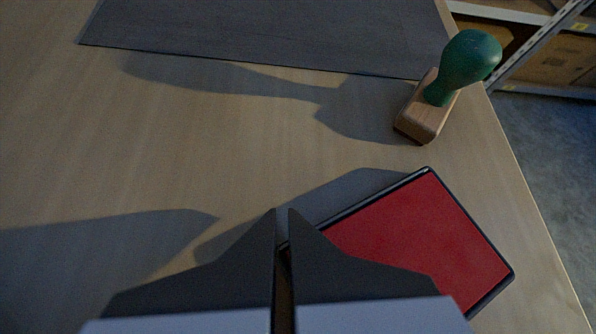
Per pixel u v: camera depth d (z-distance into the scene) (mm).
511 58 1283
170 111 151
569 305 133
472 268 121
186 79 163
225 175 138
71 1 180
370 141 163
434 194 136
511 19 1101
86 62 158
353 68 190
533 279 137
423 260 119
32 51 155
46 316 100
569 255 1161
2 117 134
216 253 119
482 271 121
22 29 162
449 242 125
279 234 128
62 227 114
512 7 1077
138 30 175
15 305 100
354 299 62
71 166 127
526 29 1334
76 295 104
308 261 75
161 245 117
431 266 118
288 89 173
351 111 172
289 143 153
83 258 110
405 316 56
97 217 119
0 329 96
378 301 59
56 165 127
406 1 245
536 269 140
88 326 52
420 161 162
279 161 146
